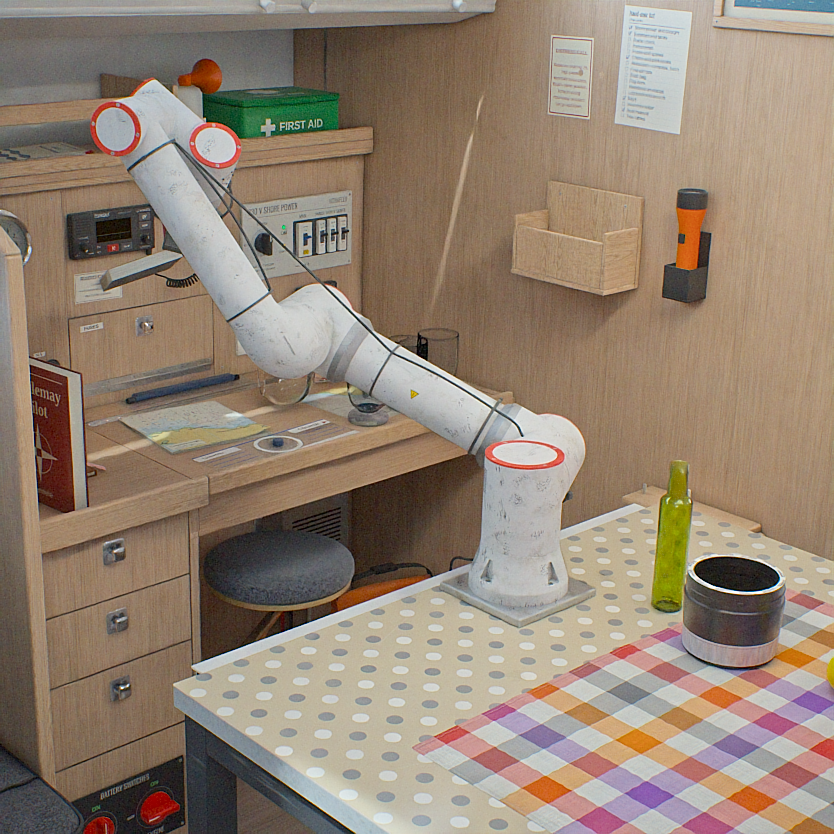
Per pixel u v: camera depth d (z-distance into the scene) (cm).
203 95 305.6
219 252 214.2
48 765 237.3
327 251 319.8
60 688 243.7
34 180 265.3
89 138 302.4
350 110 322.0
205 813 194.6
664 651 203.7
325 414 289.3
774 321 252.3
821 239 242.2
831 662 192.6
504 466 208.8
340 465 274.8
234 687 191.7
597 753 178.2
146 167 212.5
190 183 214.3
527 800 168.3
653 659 201.1
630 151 267.6
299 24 263.0
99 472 256.5
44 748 235.8
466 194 300.9
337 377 229.0
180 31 248.9
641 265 271.2
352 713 186.1
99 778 254.6
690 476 272.9
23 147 279.1
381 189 319.8
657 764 176.1
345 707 187.5
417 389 225.7
